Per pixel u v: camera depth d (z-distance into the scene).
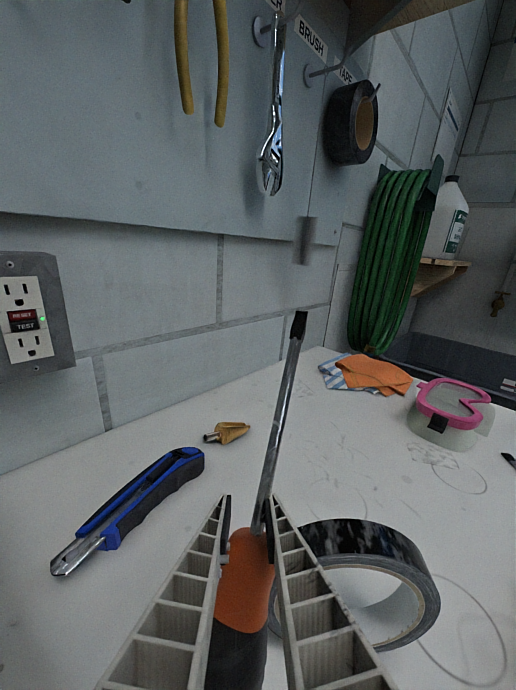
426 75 0.816
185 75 0.282
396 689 0.054
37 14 0.221
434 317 1.582
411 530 0.294
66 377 0.338
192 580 0.081
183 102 0.293
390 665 0.196
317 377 0.618
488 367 1.425
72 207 0.278
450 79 0.964
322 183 0.573
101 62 0.260
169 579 0.081
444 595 0.240
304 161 0.512
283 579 0.081
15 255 0.240
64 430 0.356
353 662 0.066
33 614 0.204
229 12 0.331
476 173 1.324
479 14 0.984
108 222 0.308
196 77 0.327
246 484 0.331
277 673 0.187
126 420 0.420
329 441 0.418
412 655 0.201
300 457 0.381
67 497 0.295
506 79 1.187
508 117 1.213
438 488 0.351
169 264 0.394
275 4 0.372
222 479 0.335
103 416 0.392
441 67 0.879
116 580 0.229
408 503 0.326
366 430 0.452
